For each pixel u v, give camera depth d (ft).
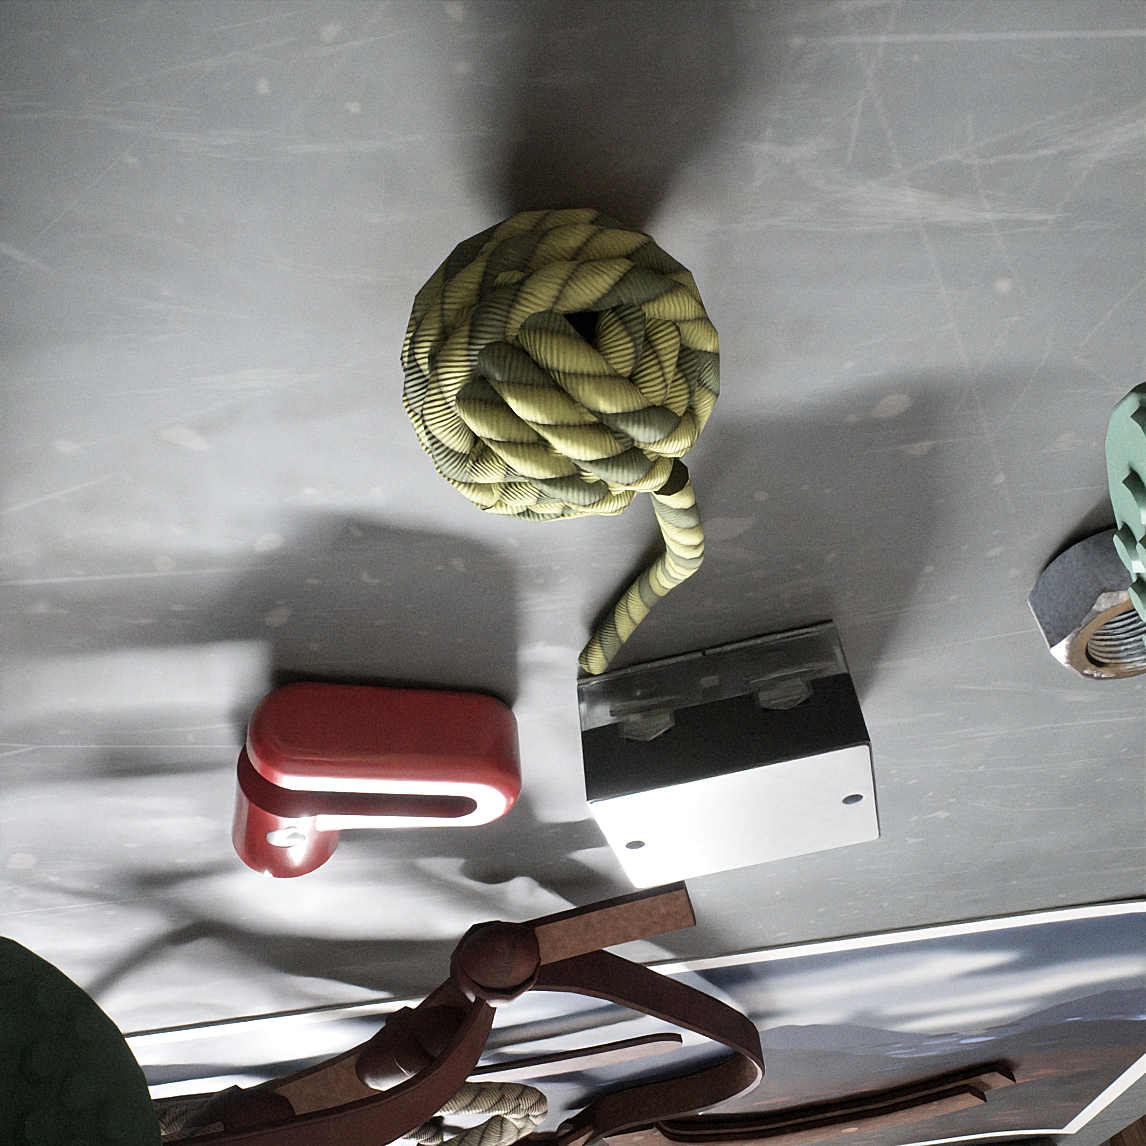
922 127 0.470
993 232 0.516
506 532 0.636
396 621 0.687
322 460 0.577
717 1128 1.743
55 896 0.915
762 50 0.437
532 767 0.844
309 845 0.740
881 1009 1.403
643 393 0.415
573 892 1.029
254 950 1.046
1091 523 0.693
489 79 0.433
